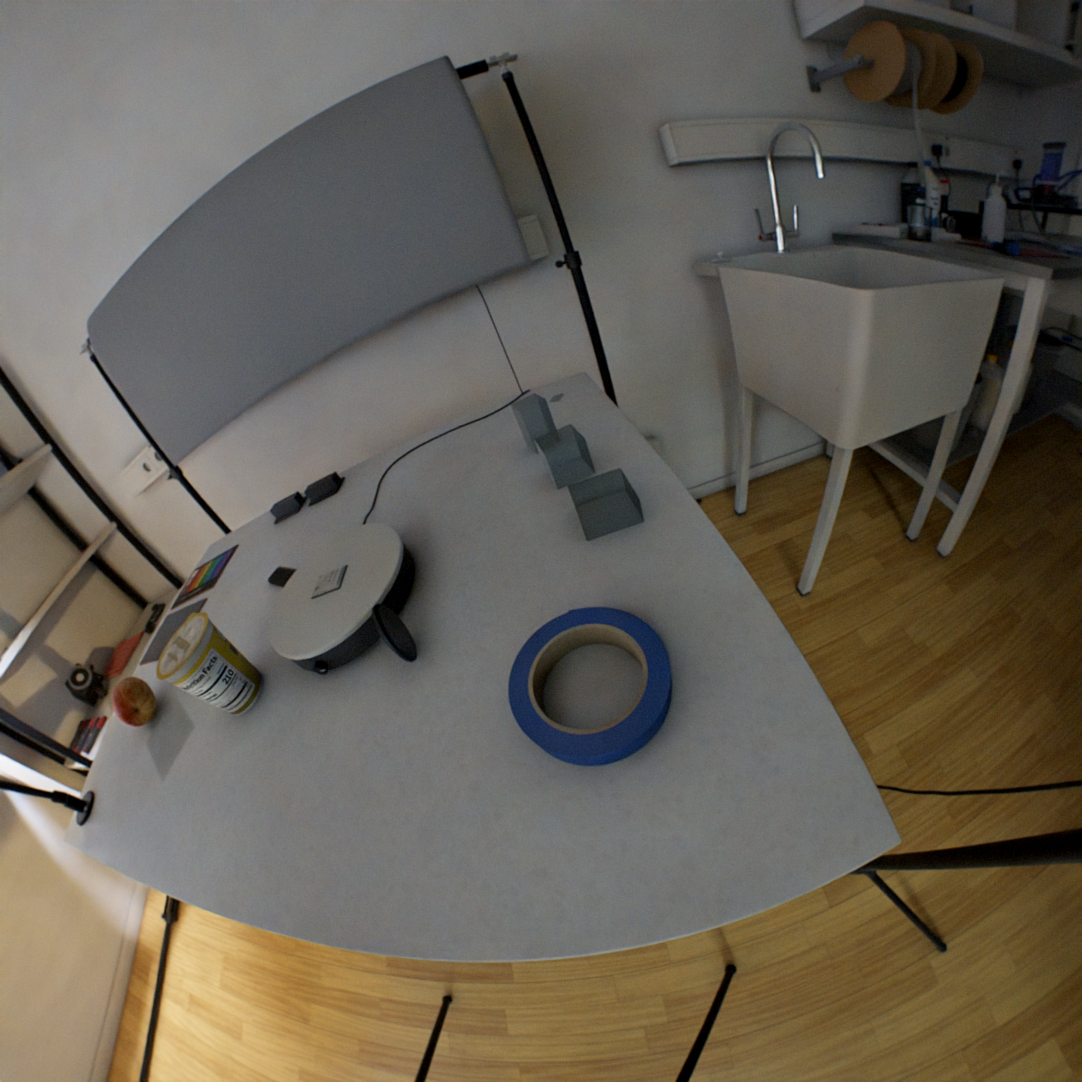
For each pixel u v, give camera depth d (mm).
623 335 995
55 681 763
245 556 659
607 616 268
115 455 891
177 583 1255
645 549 335
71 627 909
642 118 595
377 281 600
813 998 304
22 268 389
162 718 377
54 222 370
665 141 625
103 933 455
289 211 469
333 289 591
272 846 216
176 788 278
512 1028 415
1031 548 666
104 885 570
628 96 554
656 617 282
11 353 510
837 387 570
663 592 296
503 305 903
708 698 222
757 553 1143
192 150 436
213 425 703
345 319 635
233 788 267
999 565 707
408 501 554
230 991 462
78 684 778
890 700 668
